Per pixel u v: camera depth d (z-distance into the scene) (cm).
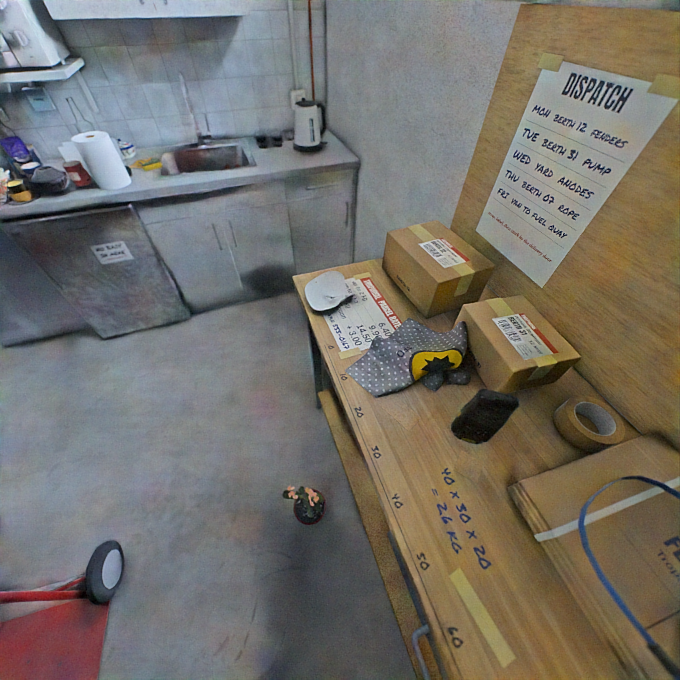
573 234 69.8
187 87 169.1
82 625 111.6
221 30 157.5
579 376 76.5
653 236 56.4
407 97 116.7
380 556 110.5
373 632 110.8
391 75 122.8
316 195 178.9
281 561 124.5
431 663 93.0
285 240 193.9
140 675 104.0
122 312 189.1
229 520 134.1
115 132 173.0
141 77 160.5
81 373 185.3
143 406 170.6
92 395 175.3
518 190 80.3
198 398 173.8
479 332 73.1
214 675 104.0
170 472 147.4
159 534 130.8
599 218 64.0
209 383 180.3
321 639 109.6
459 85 91.6
